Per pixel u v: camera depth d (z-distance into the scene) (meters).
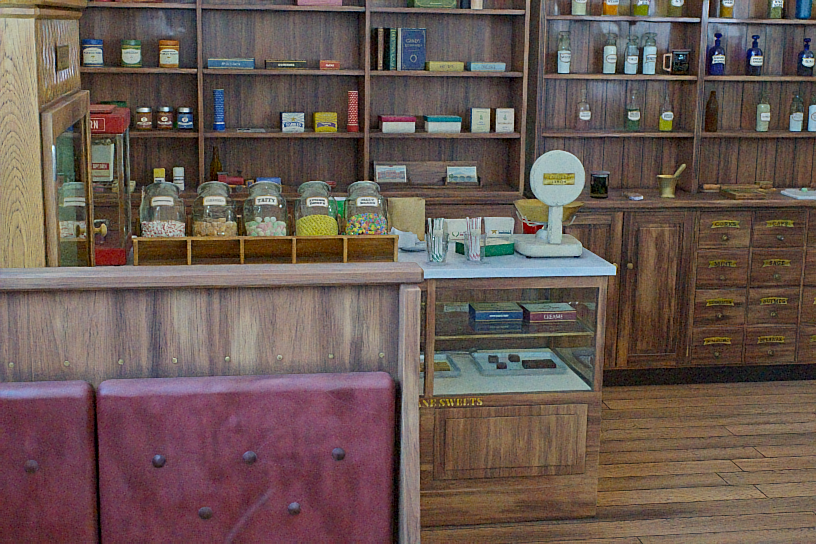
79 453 2.110
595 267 4.043
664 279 5.726
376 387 2.173
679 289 5.751
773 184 6.150
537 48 5.644
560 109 5.898
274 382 2.149
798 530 4.181
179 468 2.144
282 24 5.612
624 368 5.784
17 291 2.097
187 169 5.673
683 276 5.735
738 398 5.668
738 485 4.585
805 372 5.970
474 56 5.784
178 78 5.585
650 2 5.864
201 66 5.353
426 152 5.838
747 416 5.406
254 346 2.183
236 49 5.601
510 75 5.593
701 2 5.725
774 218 5.751
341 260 4.014
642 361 5.788
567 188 4.118
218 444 2.146
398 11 5.455
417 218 4.442
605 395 5.679
